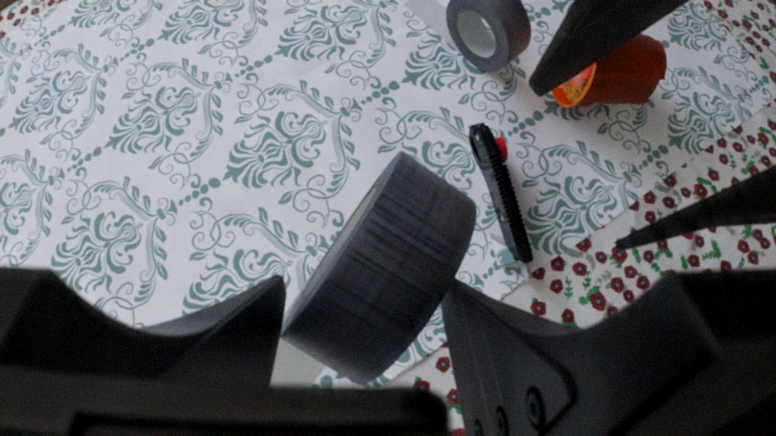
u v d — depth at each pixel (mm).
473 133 403
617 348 53
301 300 161
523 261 363
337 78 442
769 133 442
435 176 156
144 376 59
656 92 451
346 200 405
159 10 474
